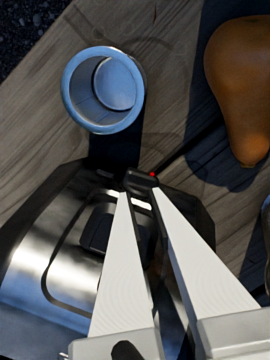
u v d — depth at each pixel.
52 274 0.203
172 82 0.319
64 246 0.213
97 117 0.293
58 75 0.331
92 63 0.298
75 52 0.322
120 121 0.266
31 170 0.368
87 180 0.288
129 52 0.315
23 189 0.376
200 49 0.307
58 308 0.197
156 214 0.147
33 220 0.219
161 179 0.351
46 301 0.198
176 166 0.345
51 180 0.288
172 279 0.213
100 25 0.311
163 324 0.198
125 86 0.325
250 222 0.353
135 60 0.308
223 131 0.327
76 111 0.269
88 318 0.197
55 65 0.328
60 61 0.327
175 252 0.125
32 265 0.201
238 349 0.091
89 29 0.314
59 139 0.352
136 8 0.303
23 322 0.201
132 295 0.110
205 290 0.110
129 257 0.125
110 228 0.204
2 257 0.202
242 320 0.097
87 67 0.293
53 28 0.318
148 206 0.285
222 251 0.368
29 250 0.204
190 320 0.113
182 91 0.320
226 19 0.296
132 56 0.316
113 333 0.098
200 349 0.098
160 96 0.324
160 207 0.149
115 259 0.124
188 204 0.309
